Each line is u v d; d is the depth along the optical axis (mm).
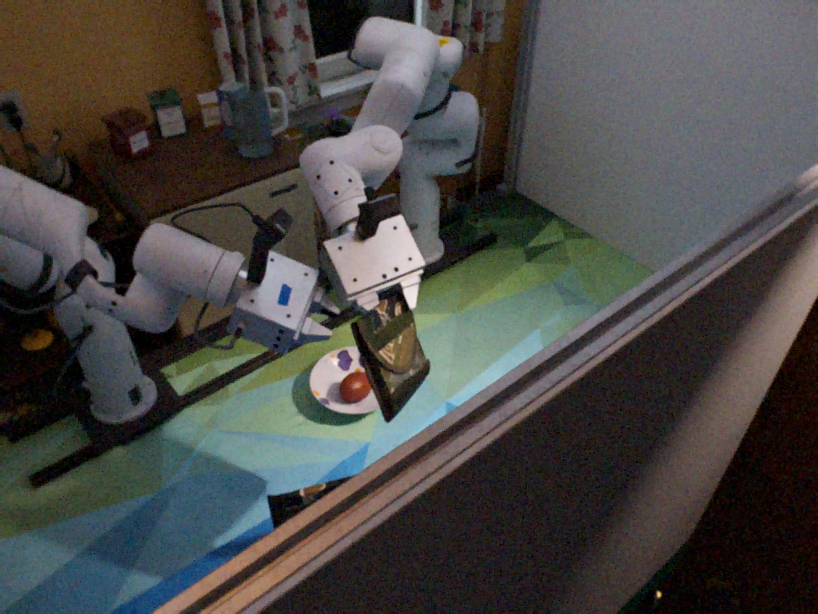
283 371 1517
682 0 1428
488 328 1627
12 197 935
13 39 1838
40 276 1138
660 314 537
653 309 541
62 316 1190
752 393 925
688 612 881
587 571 834
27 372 1874
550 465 544
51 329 1995
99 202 1915
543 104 1830
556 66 1744
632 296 552
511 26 2916
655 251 1756
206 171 1927
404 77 1146
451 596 554
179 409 1406
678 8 1441
